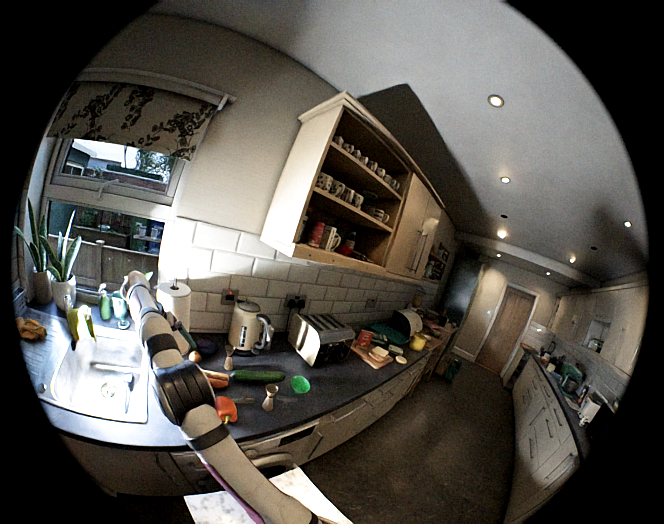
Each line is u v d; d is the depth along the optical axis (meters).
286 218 0.732
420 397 2.025
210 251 0.761
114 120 0.247
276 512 0.085
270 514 0.080
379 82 0.694
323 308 1.333
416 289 2.324
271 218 0.843
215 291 0.826
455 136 0.883
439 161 1.270
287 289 1.095
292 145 0.842
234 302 0.900
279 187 0.843
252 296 0.968
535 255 1.802
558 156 0.410
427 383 2.388
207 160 0.625
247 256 0.888
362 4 0.216
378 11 0.238
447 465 0.912
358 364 1.046
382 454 1.105
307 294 1.202
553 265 1.545
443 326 2.433
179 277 0.691
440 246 2.472
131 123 0.314
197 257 0.727
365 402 0.942
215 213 0.731
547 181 0.646
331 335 0.941
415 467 0.944
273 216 0.830
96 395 0.229
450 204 2.021
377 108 0.936
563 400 0.569
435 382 2.440
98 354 0.357
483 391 2.229
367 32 0.370
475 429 1.361
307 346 0.929
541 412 0.809
